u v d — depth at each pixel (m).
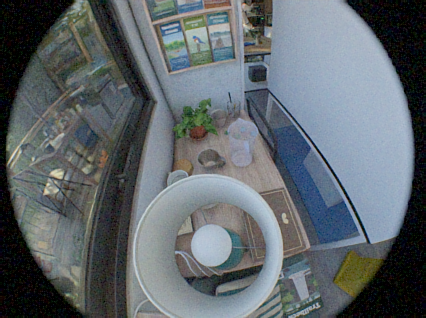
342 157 0.485
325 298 0.622
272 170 0.574
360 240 0.394
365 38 0.231
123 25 0.366
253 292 0.143
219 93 0.804
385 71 0.215
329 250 0.838
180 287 0.184
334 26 0.321
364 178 0.379
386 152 0.277
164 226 0.222
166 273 0.184
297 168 1.108
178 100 0.799
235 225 0.465
